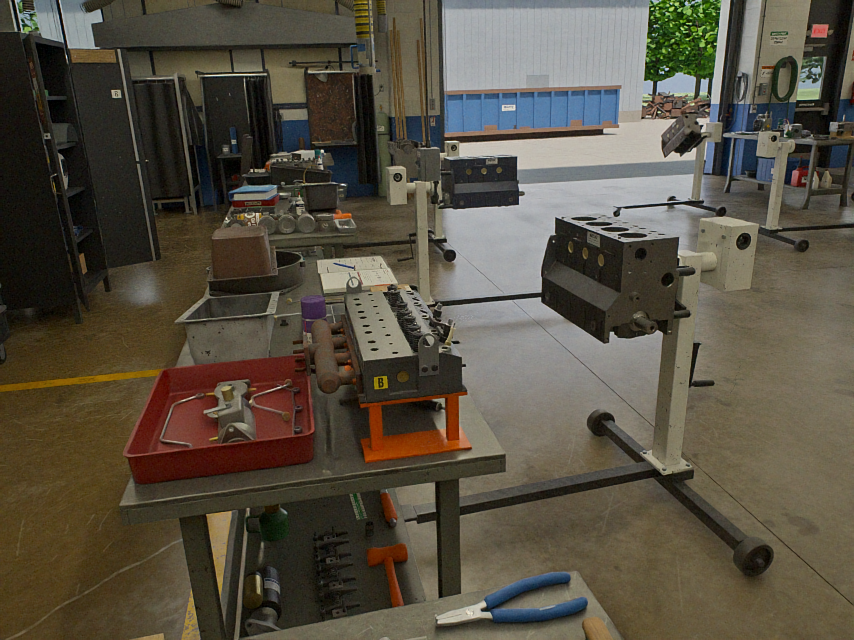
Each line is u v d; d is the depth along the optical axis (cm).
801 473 274.5
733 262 229.6
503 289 540.6
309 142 1019.5
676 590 213.2
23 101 436.9
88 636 202.3
